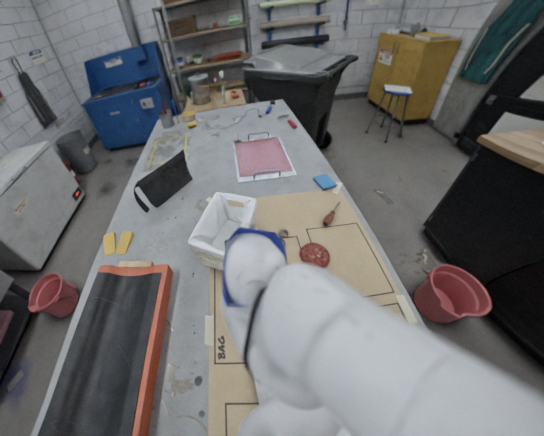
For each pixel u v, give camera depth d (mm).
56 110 3050
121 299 634
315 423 206
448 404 67
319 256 647
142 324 546
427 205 1661
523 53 1458
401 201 1755
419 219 1584
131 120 3100
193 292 653
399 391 78
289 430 205
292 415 216
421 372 78
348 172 2158
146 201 1020
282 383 145
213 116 1625
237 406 422
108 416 404
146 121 3121
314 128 1998
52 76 2978
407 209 1681
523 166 792
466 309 978
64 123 3212
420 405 70
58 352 1320
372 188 1936
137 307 596
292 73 1627
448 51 1944
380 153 2287
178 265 734
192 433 395
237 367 484
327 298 140
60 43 2936
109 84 3387
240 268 229
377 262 604
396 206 1729
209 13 2744
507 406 63
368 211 1757
